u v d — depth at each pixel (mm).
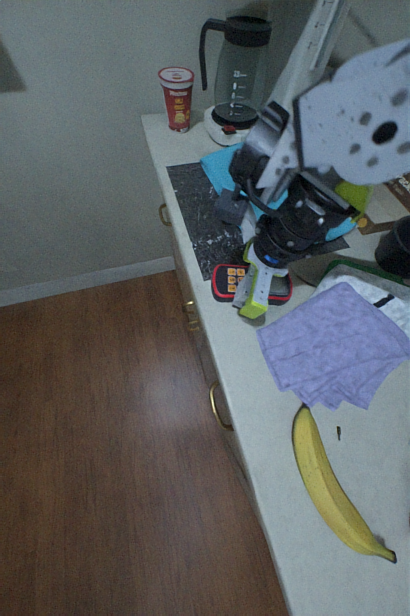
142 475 944
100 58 502
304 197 164
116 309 1285
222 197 212
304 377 275
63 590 786
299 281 368
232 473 962
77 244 1006
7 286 1134
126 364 1148
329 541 225
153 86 574
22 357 1138
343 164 128
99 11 443
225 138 514
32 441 979
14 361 1128
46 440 983
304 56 405
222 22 401
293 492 241
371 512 237
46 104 546
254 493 248
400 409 285
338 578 213
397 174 116
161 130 554
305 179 165
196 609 781
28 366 1120
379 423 276
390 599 209
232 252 387
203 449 997
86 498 901
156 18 472
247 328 325
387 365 263
